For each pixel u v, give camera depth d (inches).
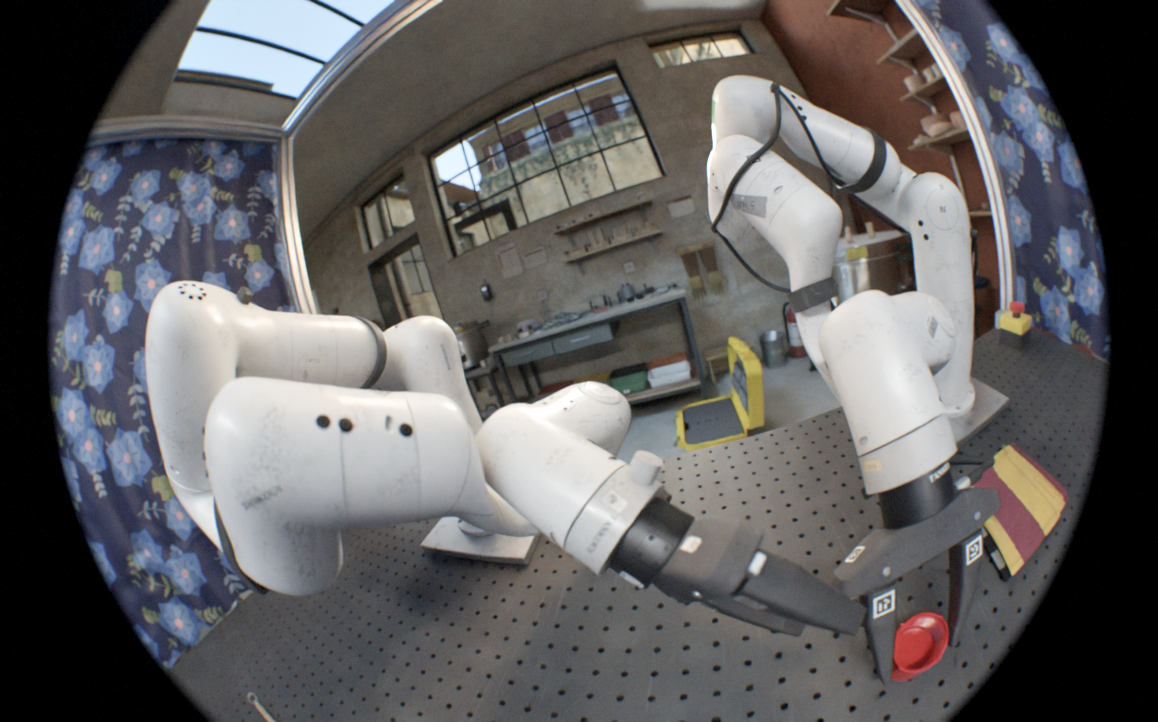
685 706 4.17
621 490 6.58
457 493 6.10
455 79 76.63
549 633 8.39
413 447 5.56
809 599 3.31
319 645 6.31
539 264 105.49
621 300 99.51
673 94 80.18
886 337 5.18
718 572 3.86
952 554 2.29
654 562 5.52
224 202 13.37
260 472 3.06
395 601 10.49
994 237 18.48
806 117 10.00
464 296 115.32
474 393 125.68
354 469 4.49
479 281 112.38
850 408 6.01
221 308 4.57
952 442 3.25
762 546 9.29
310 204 103.57
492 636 8.47
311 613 8.41
